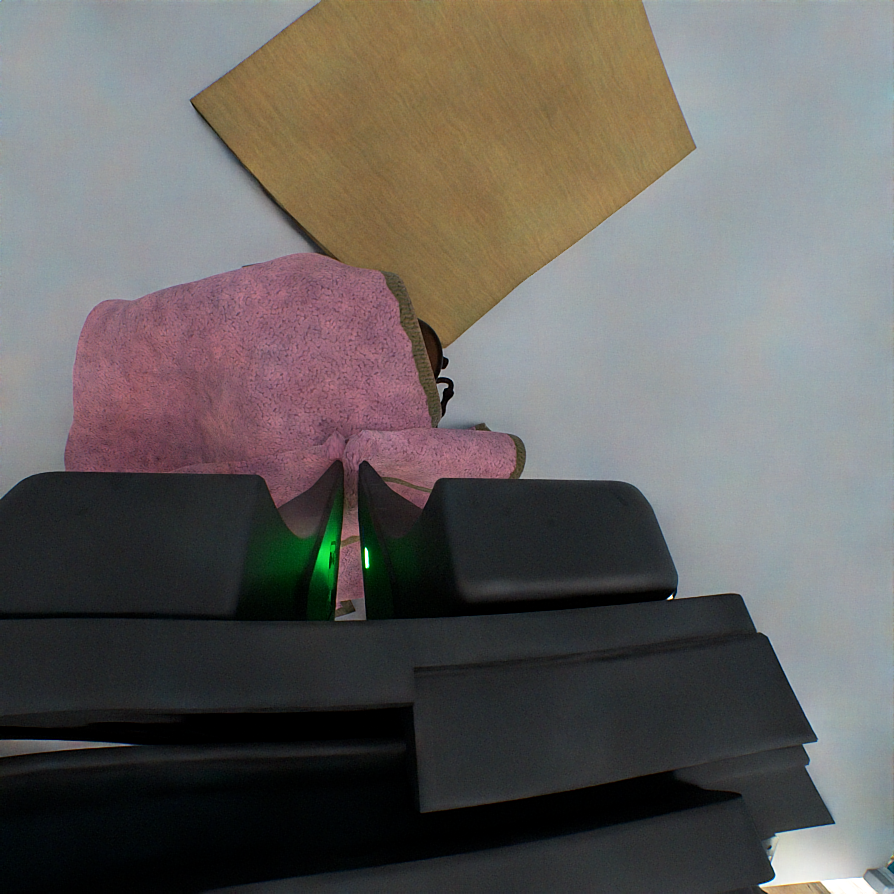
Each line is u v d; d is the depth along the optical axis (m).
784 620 0.349
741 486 0.290
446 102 0.177
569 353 0.231
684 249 0.231
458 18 0.168
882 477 0.332
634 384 0.246
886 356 0.295
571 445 0.246
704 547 0.296
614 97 0.196
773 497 0.302
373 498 0.099
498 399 0.229
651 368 0.246
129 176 0.162
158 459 0.188
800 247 0.250
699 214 0.228
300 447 0.148
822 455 0.305
